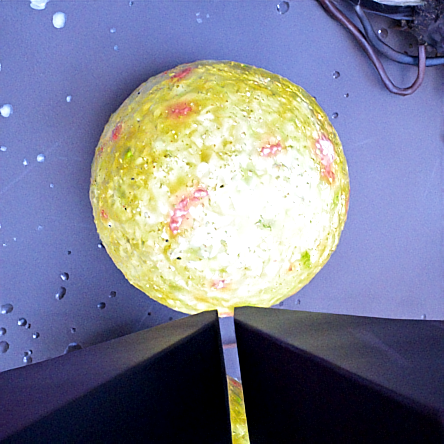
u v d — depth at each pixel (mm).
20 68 182
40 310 197
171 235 157
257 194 155
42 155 188
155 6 190
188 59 196
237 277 160
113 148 164
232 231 155
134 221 160
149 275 165
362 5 202
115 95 192
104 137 169
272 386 76
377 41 205
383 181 223
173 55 194
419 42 218
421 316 239
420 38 205
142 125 160
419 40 206
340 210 167
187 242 157
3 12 178
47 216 192
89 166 193
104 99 191
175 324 94
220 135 155
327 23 207
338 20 205
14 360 197
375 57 209
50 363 70
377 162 221
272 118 159
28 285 194
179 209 155
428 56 220
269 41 202
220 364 97
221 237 156
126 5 188
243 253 157
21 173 188
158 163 155
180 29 194
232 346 215
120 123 166
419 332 61
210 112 157
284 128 159
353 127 216
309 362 59
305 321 80
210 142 155
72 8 183
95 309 202
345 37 210
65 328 200
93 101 190
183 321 97
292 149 158
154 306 207
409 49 217
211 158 154
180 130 156
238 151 155
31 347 198
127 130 162
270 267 161
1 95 182
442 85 224
